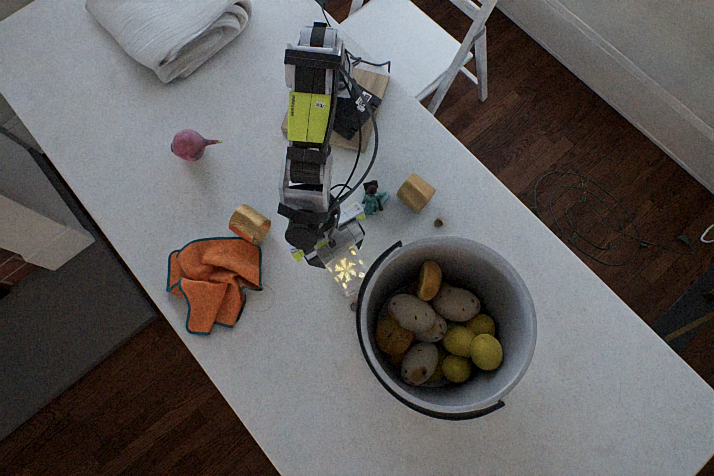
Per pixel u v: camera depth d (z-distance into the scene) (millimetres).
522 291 764
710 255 1776
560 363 964
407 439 927
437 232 1046
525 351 744
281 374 965
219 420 1636
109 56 1188
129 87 1162
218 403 1652
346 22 1561
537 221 1050
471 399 749
